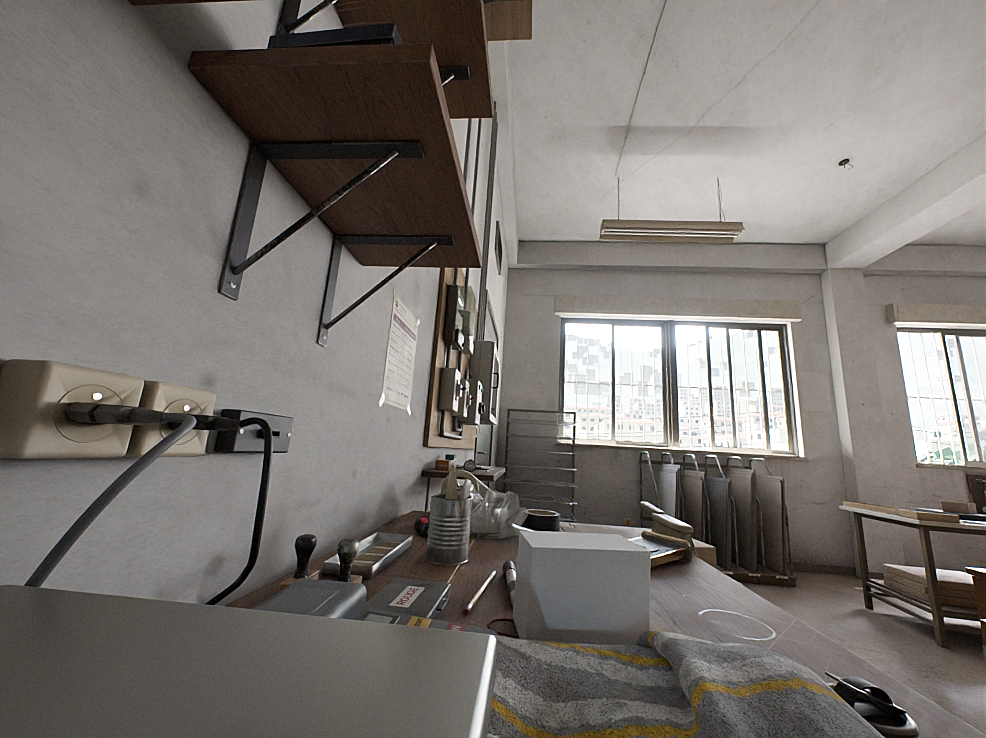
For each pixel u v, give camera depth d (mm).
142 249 330
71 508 287
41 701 107
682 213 3942
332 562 523
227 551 439
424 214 568
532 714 242
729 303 4301
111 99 301
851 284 4190
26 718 101
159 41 337
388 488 944
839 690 298
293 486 558
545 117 2916
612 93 2692
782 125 2863
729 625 439
